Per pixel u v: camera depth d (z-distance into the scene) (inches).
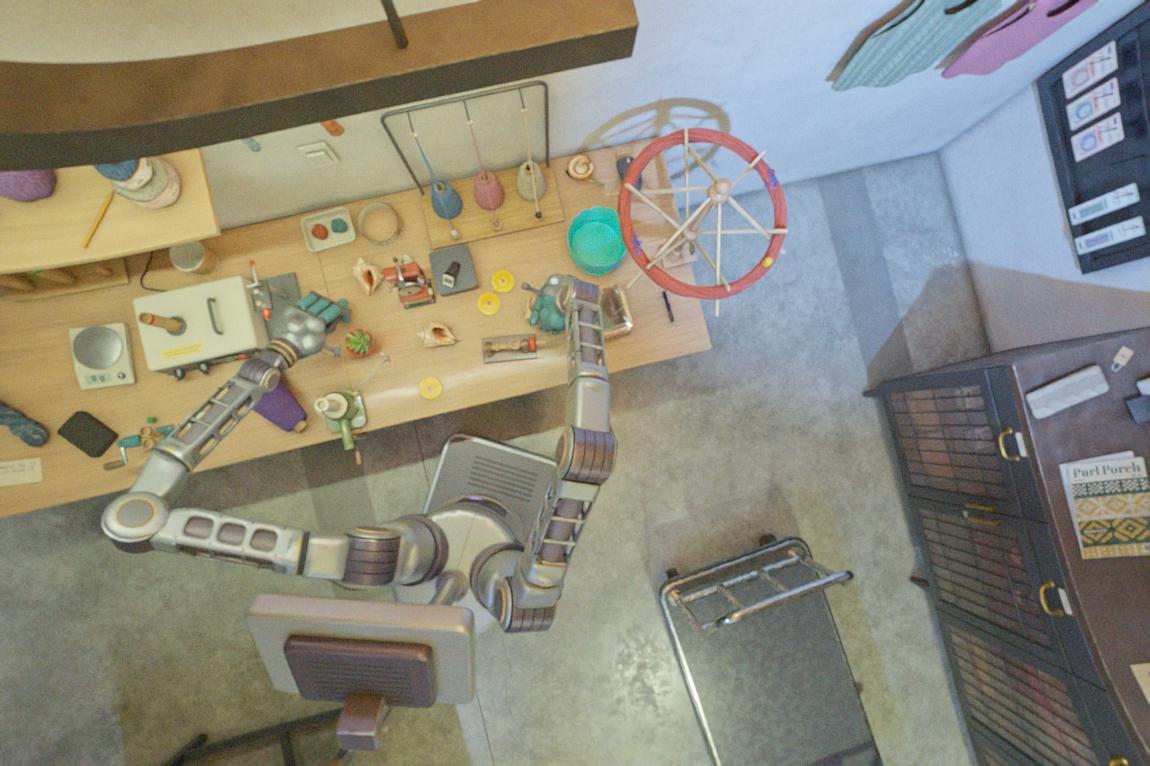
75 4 41.87
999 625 89.99
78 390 75.18
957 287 117.27
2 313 75.14
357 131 62.31
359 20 46.92
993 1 62.88
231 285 72.14
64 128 20.85
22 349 75.07
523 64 22.80
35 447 74.67
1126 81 83.79
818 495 114.13
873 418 115.31
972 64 75.98
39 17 42.75
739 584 101.09
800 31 63.75
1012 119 100.56
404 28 21.60
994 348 116.08
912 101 90.28
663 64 63.80
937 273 117.16
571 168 78.48
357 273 75.27
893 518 114.74
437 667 34.51
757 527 113.26
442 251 76.42
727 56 65.26
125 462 70.04
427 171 74.92
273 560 54.06
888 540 114.52
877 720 113.02
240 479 108.53
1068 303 98.16
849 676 101.51
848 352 115.56
